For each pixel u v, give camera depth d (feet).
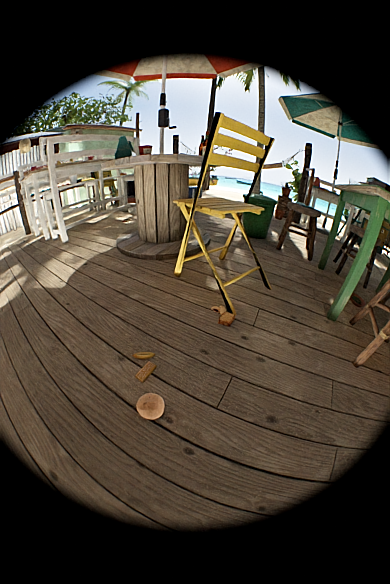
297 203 4.495
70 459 0.986
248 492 0.871
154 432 1.401
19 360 1.756
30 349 1.952
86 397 1.600
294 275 3.862
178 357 2.152
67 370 1.828
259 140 1.992
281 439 1.279
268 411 1.560
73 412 1.420
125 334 2.397
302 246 5.584
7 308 2.563
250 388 1.807
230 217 7.879
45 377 1.674
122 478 0.964
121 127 10.512
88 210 10.193
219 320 2.588
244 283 3.489
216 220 7.230
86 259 4.213
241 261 4.247
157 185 3.667
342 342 2.231
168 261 4.107
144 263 4.019
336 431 1.179
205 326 2.582
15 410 1.179
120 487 0.881
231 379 1.927
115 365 1.993
